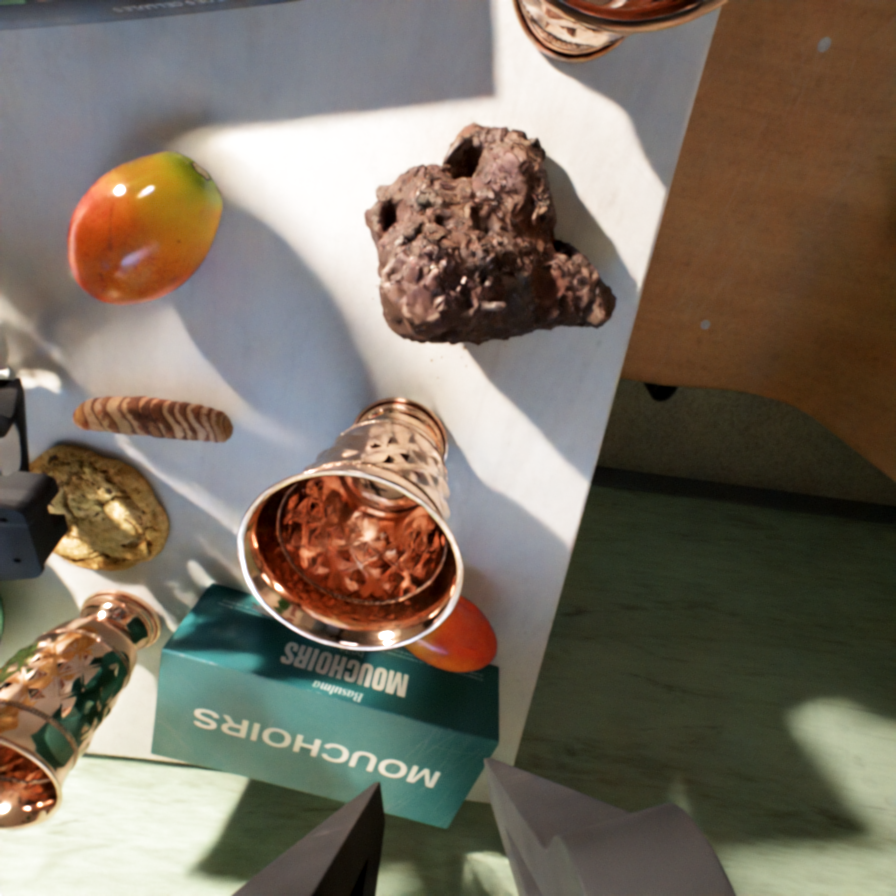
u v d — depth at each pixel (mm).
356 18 212
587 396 279
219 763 352
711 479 1124
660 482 1091
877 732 605
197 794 460
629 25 119
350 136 231
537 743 539
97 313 276
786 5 424
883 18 425
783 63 439
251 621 340
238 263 259
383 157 234
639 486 1064
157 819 441
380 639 216
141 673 407
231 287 265
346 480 279
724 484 1118
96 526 326
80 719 300
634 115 220
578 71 215
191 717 331
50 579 367
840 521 1044
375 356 276
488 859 441
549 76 216
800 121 456
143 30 219
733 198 485
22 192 251
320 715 322
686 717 589
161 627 380
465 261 193
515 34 211
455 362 275
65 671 306
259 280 262
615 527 927
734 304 528
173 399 296
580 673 627
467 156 220
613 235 242
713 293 525
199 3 206
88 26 220
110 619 354
